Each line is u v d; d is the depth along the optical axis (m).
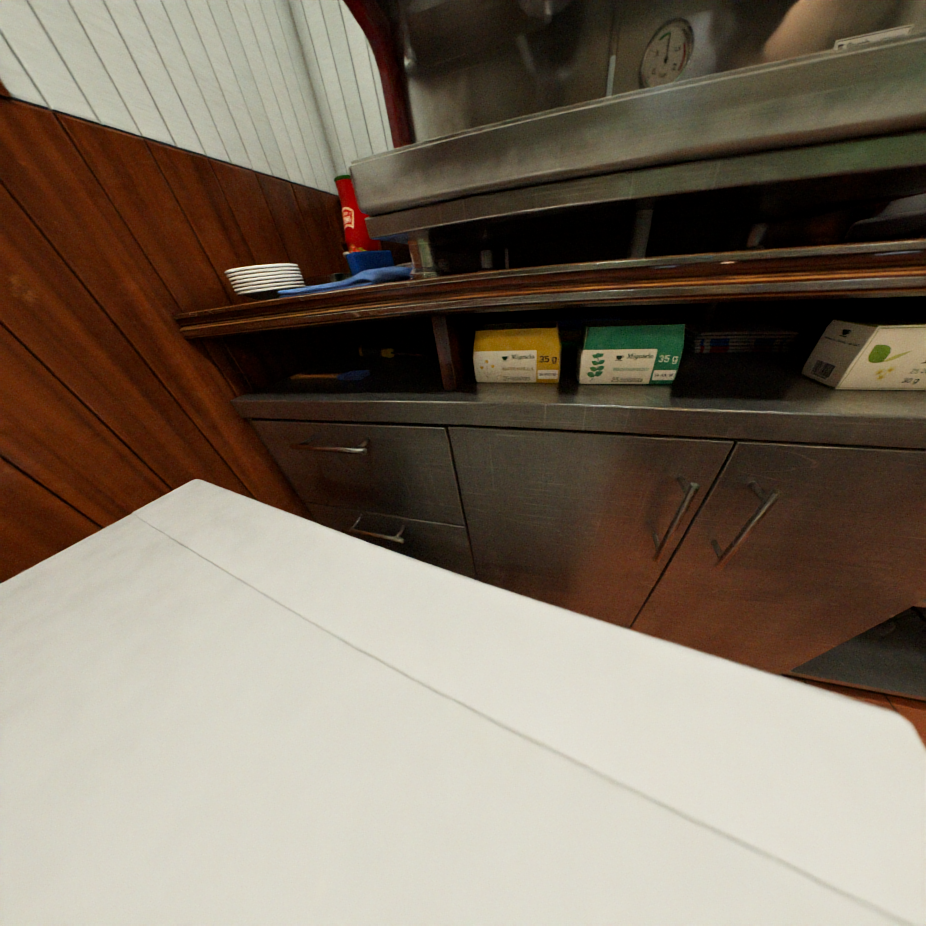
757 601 0.486
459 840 0.093
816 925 0.073
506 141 0.234
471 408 0.385
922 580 0.371
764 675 0.124
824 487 0.327
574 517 0.468
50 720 0.129
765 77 0.180
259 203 0.520
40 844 0.096
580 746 0.111
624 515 0.438
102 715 0.130
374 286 0.315
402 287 0.308
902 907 0.074
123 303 0.363
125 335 0.369
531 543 0.541
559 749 0.111
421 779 0.106
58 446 0.321
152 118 0.368
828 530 0.361
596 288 0.262
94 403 0.346
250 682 0.139
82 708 0.133
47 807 0.104
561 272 0.265
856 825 0.086
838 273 0.213
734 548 0.369
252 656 0.150
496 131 0.231
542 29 0.298
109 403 0.359
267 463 0.590
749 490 0.356
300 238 0.613
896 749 0.099
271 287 0.439
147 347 0.391
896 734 0.102
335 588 0.184
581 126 0.217
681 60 0.286
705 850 0.086
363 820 0.098
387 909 0.082
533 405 0.360
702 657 0.133
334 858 0.091
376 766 0.110
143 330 0.385
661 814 0.093
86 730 0.125
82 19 0.303
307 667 0.143
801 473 0.324
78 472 0.338
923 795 0.090
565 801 0.098
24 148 0.279
